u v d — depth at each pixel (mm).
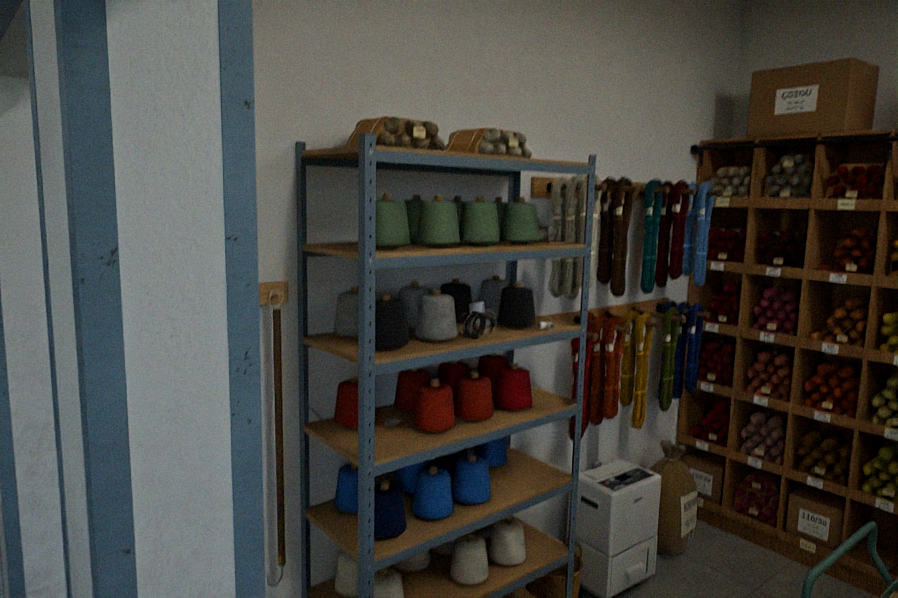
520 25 2601
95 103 510
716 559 3351
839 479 3180
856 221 3295
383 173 2276
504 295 2321
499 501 2322
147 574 586
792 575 3221
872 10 3176
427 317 2061
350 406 2127
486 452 2584
